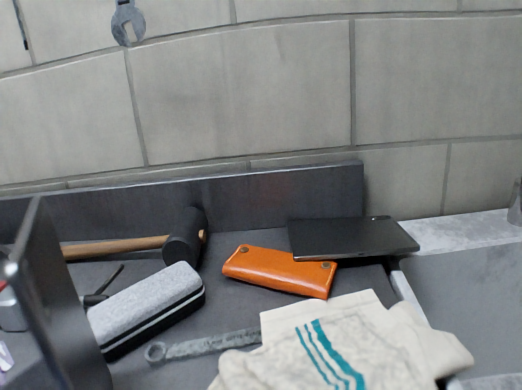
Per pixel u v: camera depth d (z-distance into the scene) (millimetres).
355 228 512
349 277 431
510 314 528
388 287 402
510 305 520
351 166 527
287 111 528
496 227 514
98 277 485
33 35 484
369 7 462
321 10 468
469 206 581
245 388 252
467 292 508
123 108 531
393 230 494
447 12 457
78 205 569
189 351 339
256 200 554
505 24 458
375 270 436
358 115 526
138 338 351
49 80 513
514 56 475
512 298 514
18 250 154
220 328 375
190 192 552
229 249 528
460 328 540
